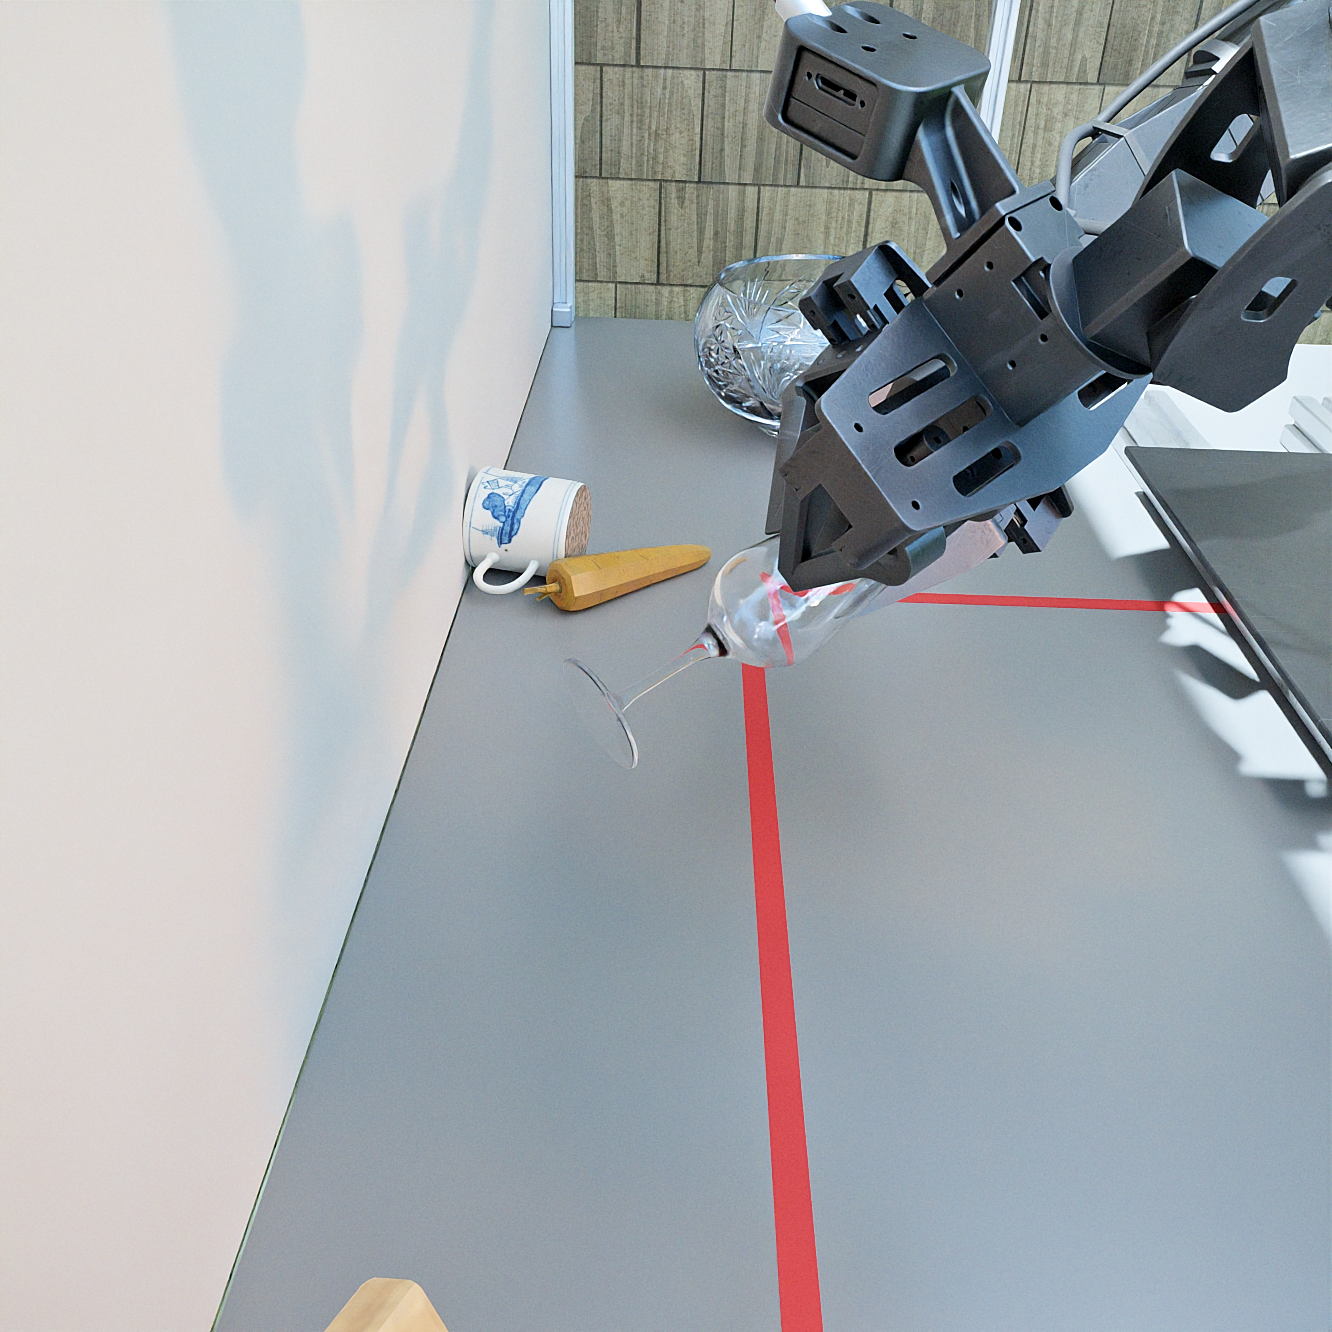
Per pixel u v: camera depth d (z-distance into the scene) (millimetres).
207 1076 398
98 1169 324
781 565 458
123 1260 342
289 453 452
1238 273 302
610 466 1003
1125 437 1045
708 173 1751
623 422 1082
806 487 350
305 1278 430
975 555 557
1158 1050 525
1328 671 688
